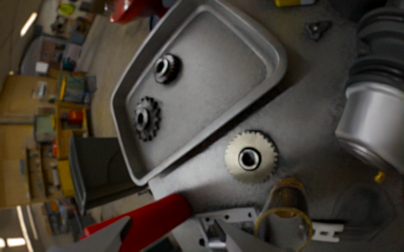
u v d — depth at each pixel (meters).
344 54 0.115
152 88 0.271
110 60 2.403
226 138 0.197
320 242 0.125
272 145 0.166
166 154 0.251
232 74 0.187
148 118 0.258
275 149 0.164
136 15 0.374
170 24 0.222
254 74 0.172
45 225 3.261
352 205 0.110
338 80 0.123
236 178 0.189
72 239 3.916
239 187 0.187
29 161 1.594
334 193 0.124
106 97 2.395
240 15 0.141
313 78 0.138
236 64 0.184
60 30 3.538
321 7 0.120
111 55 2.398
